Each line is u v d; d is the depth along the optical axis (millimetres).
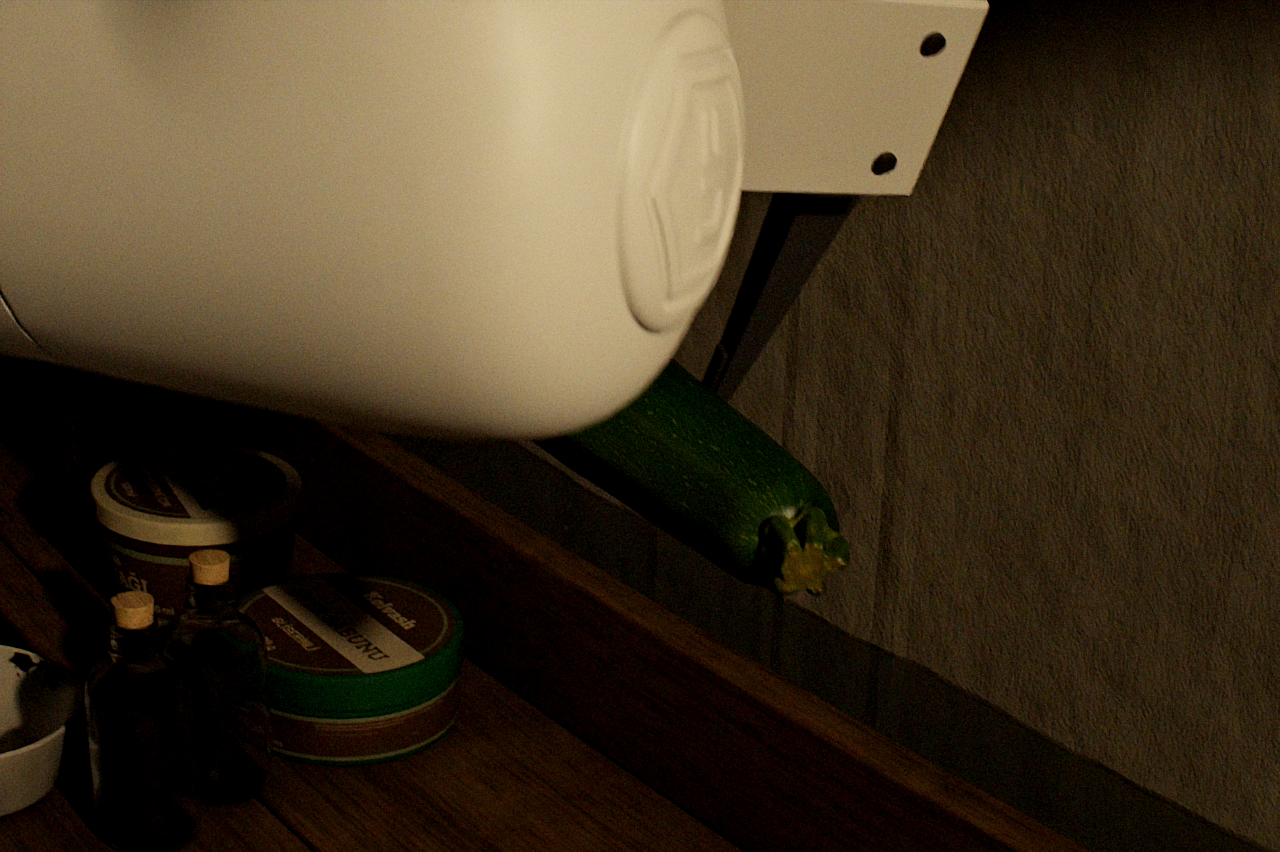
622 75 251
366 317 250
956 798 638
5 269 275
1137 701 604
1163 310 588
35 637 898
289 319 255
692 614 802
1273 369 554
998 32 638
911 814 649
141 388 1003
